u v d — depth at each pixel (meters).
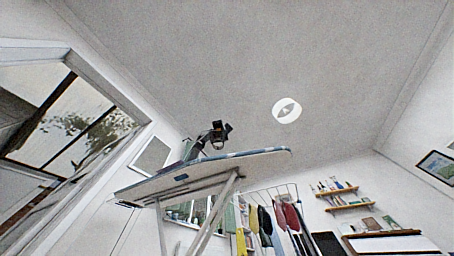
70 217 0.719
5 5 0.836
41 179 2.448
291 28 1.264
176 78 1.601
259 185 3.445
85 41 1.254
